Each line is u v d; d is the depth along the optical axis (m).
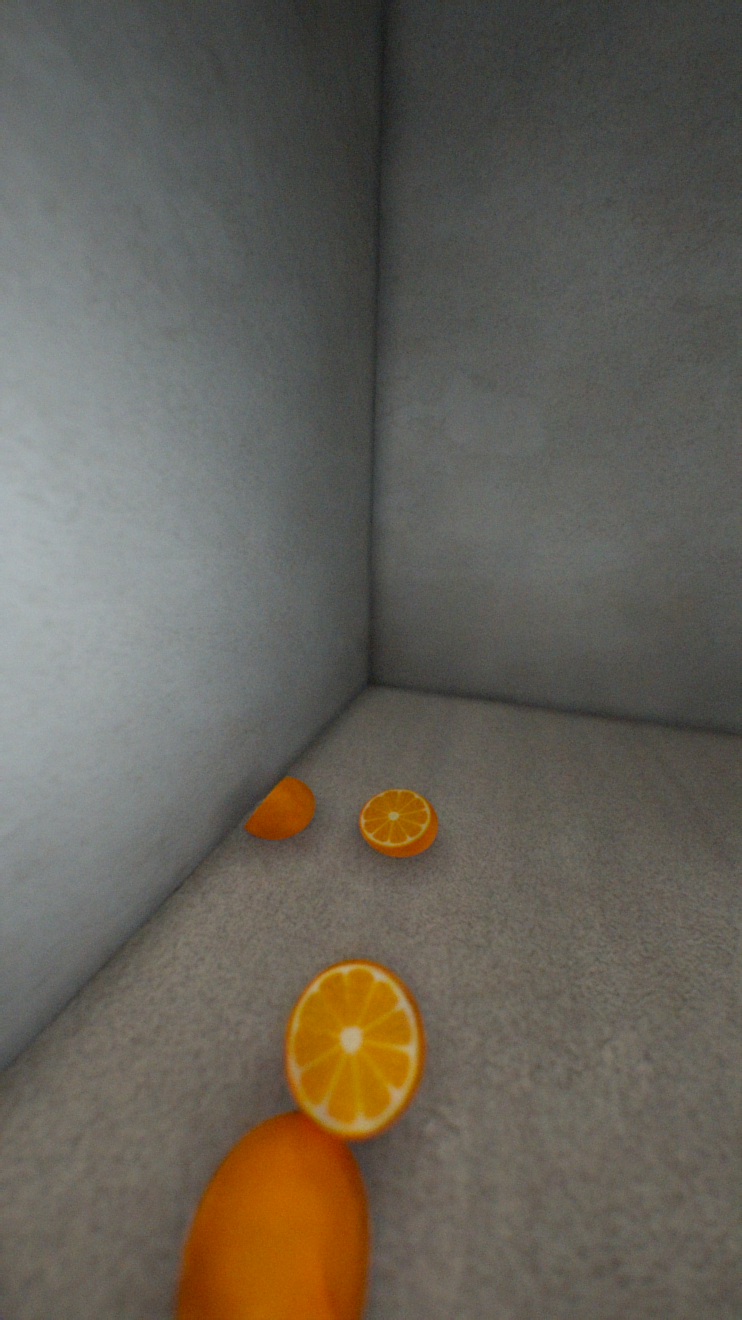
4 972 0.258
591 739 0.734
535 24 0.433
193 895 0.406
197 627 0.366
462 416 0.641
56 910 0.285
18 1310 0.188
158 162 0.249
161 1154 0.236
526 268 0.531
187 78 0.256
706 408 0.544
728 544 0.614
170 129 0.252
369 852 0.464
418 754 0.675
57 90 0.196
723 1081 0.271
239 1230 0.181
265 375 0.387
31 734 0.245
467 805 0.548
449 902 0.401
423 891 0.413
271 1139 0.215
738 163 0.437
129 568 0.287
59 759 0.265
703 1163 0.235
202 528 0.347
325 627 0.657
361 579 0.784
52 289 0.210
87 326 0.229
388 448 0.701
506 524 0.703
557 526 0.678
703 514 0.605
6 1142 0.240
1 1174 0.228
